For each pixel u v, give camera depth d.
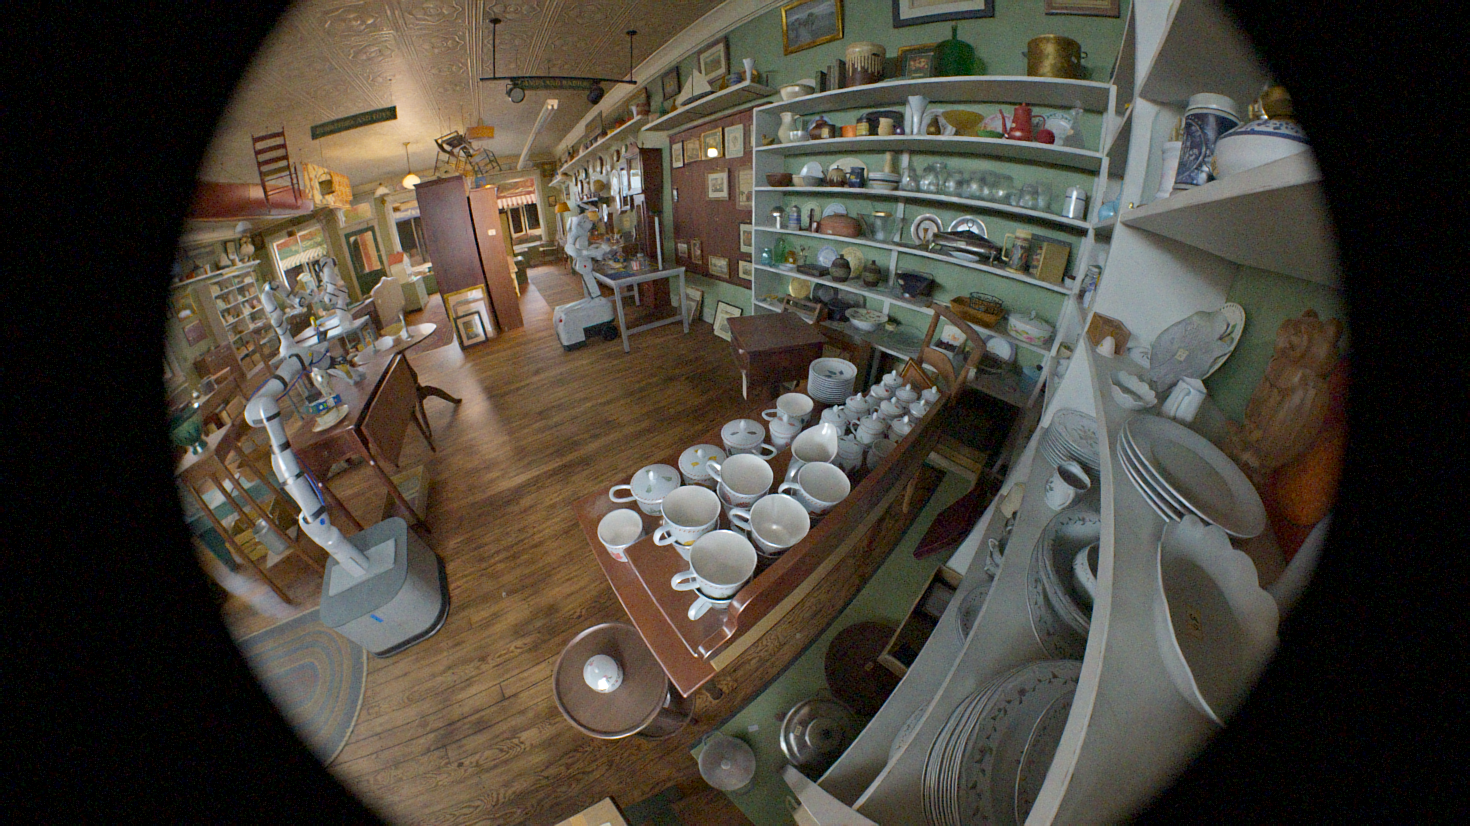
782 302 2.407
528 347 3.033
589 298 3.104
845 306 1.998
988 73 1.020
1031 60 0.750
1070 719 0.072
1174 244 0.346
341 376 0.897
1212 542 0.090
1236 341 0.219
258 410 0.335
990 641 0.292
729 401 2.266
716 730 0.593
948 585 1.022
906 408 0.743
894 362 2.027
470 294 2.980
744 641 0.366
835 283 1.882
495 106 2.996
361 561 0.607
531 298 4.730
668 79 2.669
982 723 0.163
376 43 0.869
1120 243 0.438
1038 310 1.293
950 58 1.104
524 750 0.481
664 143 3.156
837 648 0.866
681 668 0.362
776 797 0.465
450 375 2.478
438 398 2.129
